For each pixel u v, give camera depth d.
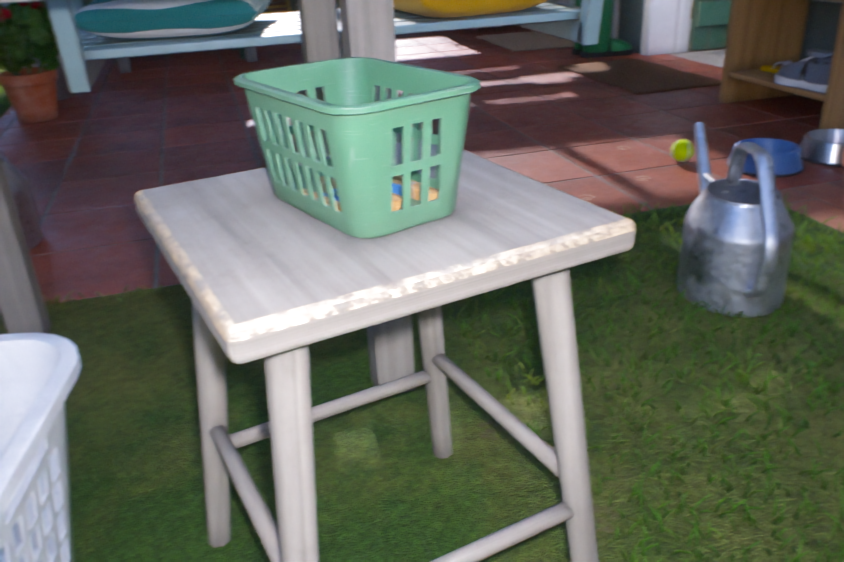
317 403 1.186
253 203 0.686
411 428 1.118
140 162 2.480
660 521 0.905
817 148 2.162
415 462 1.047
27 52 3.010
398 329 1.148
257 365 1.297
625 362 1.228
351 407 0.925
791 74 2.541
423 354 0.955
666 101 2.954
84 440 1.124
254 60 4.261
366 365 1.282
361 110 0.528
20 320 1.374
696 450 1.045
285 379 0.542
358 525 0.942
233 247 0.593
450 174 0.612
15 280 1.343
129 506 0.991
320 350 1.334
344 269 0.546
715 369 1.226
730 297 1.361
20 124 3.065
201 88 3.602
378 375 1.172
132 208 2.066
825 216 1.803
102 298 1.563
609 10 3.824
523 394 1.176
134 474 1.049
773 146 2.195
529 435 0.793
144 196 0.718
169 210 0.678
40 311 1.395
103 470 1.060
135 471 1.055
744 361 1.244
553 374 0.679
